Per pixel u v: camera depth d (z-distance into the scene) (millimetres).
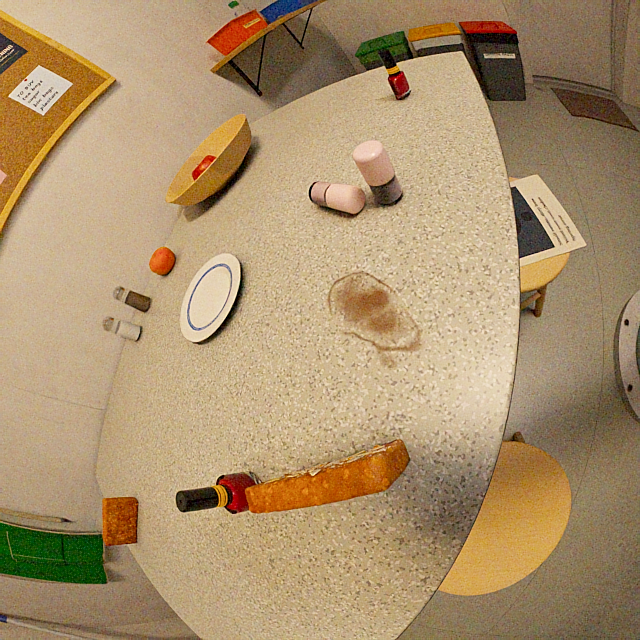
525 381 618
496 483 281
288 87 894
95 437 491
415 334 185
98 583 333
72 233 428
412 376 175
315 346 233
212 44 502
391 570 122
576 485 377
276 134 479
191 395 314
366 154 189
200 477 255
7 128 195
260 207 382
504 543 224
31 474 322
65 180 384
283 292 282
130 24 313
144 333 483
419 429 158
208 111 642
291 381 234
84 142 392
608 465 317
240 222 400
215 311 337
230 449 245
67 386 441
